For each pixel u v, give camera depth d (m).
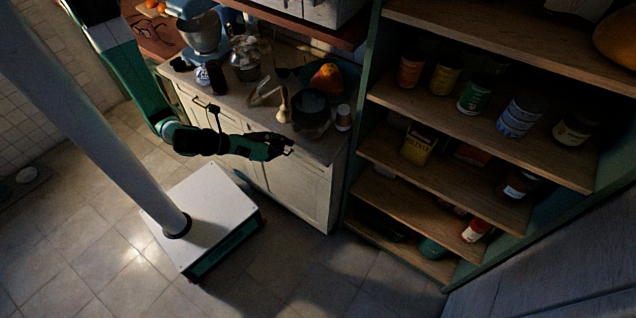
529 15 0.697
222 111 1.413
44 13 1.871
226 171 2.121
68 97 0.795
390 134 1.238
